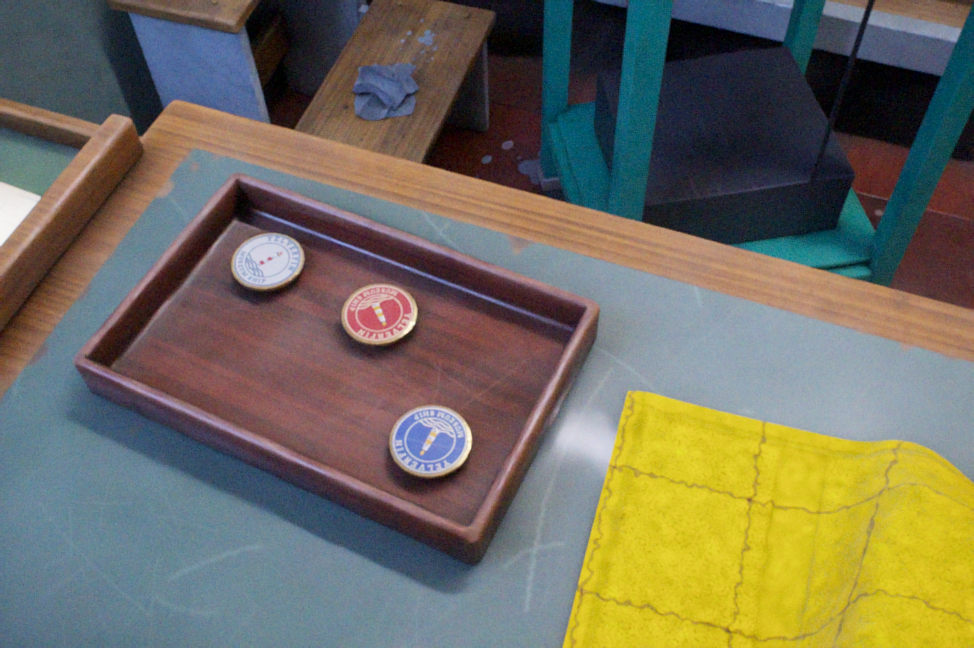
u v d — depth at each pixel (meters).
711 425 0.388
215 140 0.487
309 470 0.359
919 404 0.393
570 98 1.811
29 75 1.262
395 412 0.391
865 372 0.402
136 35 1.436
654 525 0.365
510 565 0.359
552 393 0.375
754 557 0.357
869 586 0.310
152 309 0.417
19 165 0.733
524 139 1.755
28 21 1.235
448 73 1.519
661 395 0.398
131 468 0.385
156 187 0.470
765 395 0.397
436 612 0.350
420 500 0.369
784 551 0.357
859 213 1.350
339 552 0.364
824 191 1.269
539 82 1.837
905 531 0.322
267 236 0.434
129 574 0.361
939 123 1.106
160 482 0.381
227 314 0.419
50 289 0.437
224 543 0.367
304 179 0.469
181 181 0.470
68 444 0.392
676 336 0.414
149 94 1.503
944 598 0.300
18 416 0.399
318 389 0.397
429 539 0.357
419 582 0.357
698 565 0.356
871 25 1.518
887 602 0.301
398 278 0.428
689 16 1.621
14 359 0.416
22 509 0.376
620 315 0.421
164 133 0.490
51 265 0.439
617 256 0.440
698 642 0.340
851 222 1.342
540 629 0.346
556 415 0.392
